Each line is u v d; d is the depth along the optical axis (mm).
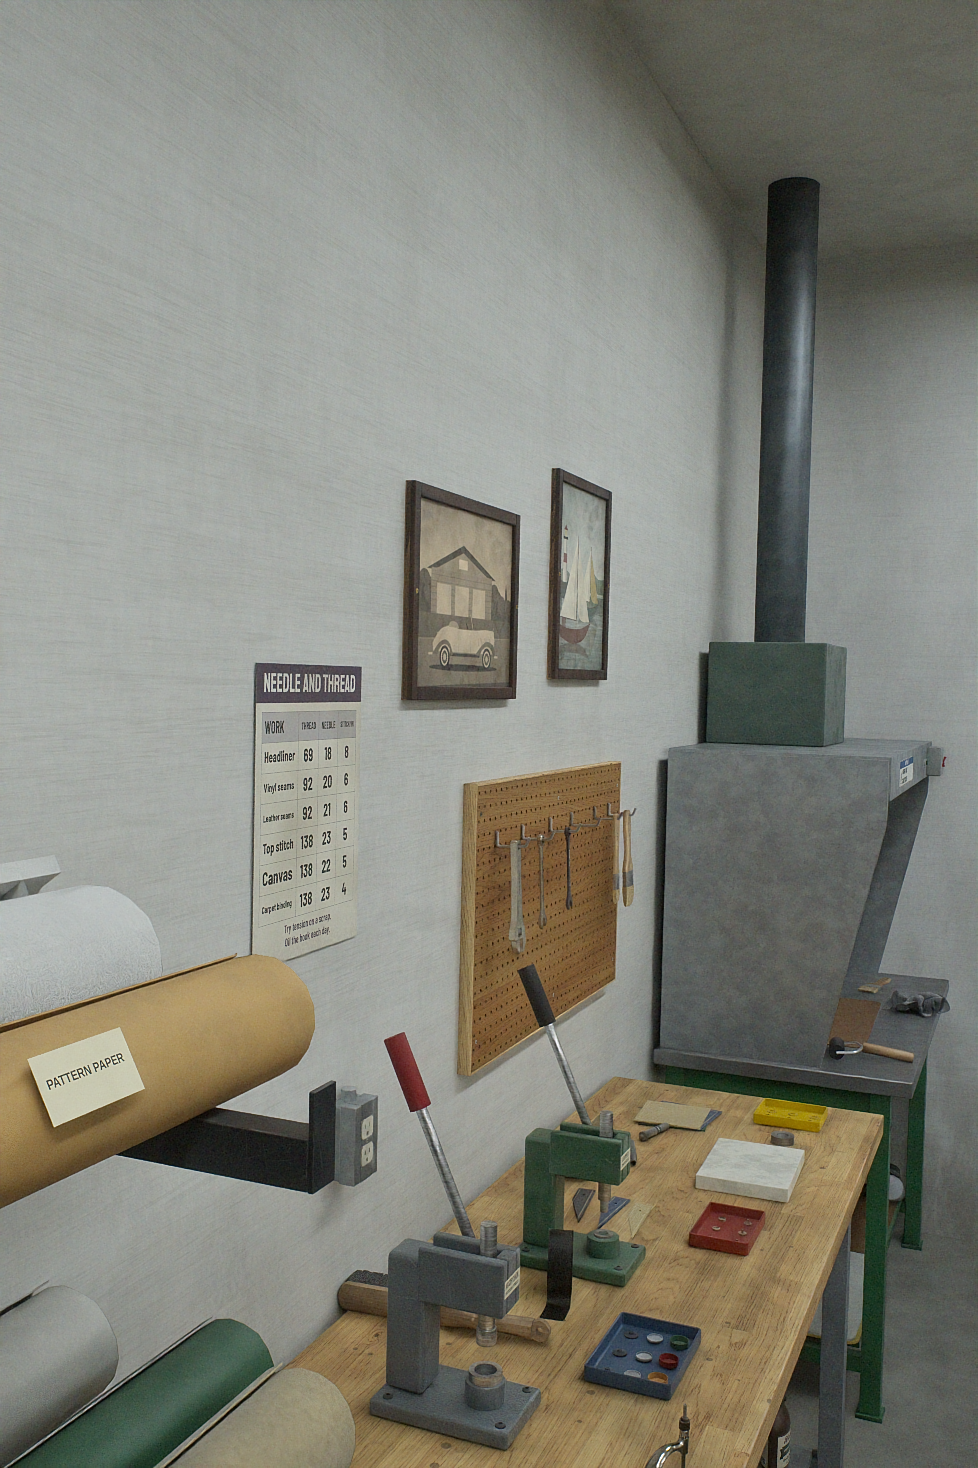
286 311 1734
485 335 2333
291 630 1774
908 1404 3393
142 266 1460
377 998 2045
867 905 4429
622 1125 2793
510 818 2462
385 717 2035
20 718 1313
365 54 1901
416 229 2071
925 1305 3941
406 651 2075
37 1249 1364
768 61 3100
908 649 4434
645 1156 2613
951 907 4405
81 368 1376
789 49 3040
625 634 3164
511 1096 2586
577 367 2781
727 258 3972
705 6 2856
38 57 1302
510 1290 1651
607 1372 1753
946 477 4372
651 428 3301
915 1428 3284
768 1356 1844
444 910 2263
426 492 2096
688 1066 3423
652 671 3390
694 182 3591
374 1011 2038
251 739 1695
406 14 2013
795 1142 2713
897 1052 3383
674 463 3510
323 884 1871
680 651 3638
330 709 1871
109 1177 1466
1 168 1262
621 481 3090
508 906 2469
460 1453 1596
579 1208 2340
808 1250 2194
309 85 1765
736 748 3508
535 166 2521
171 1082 916
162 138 1484
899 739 4454
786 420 3827
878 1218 3296
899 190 3883
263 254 1679
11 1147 779
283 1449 1038
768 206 3866
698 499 3759
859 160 3669
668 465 3457
